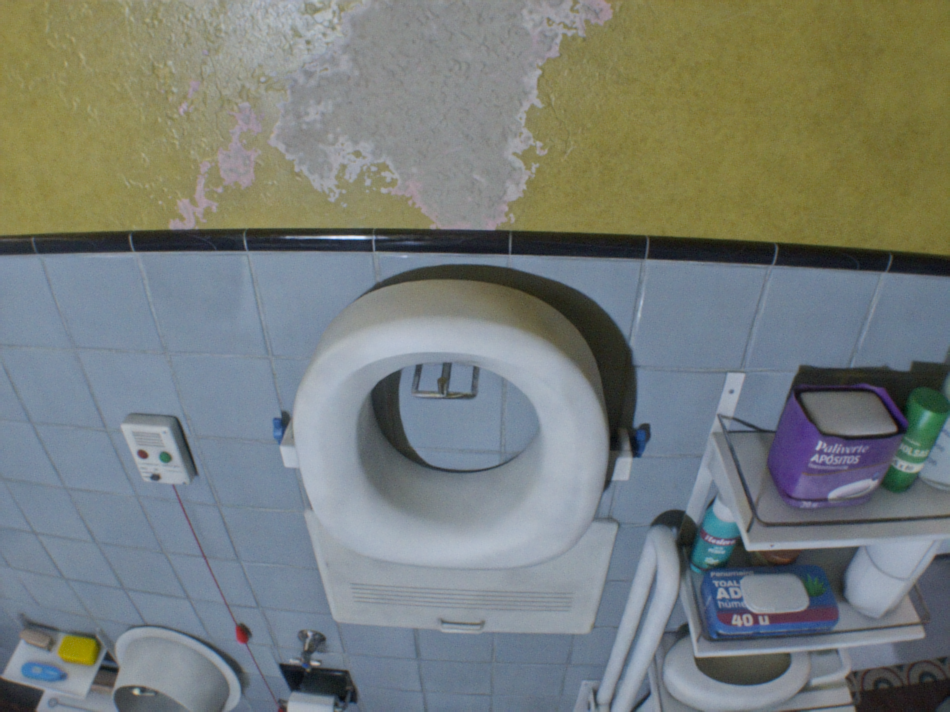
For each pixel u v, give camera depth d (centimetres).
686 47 58.5
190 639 124.3
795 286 72.0
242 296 76.4
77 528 106.9
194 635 126.0
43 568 116.8
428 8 57.8
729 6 55.8
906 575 78.8
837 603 87.7
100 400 87.7
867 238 68.6
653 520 96.1
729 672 105.6
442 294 65.8
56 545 111.1
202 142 66.1
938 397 68.7
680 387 81.2
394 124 64.6
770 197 66.8
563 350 64.1
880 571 81.0
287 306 76.9
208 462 93.5
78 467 96.8
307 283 75.0
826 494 70.6
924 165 62.9
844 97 59.8
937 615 189.3
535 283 73.6
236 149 66.6
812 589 85.1
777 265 70.1
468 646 119.8
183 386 85.2
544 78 61.2
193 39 59.7
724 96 61.0
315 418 68.3
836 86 59.2
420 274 73.6
